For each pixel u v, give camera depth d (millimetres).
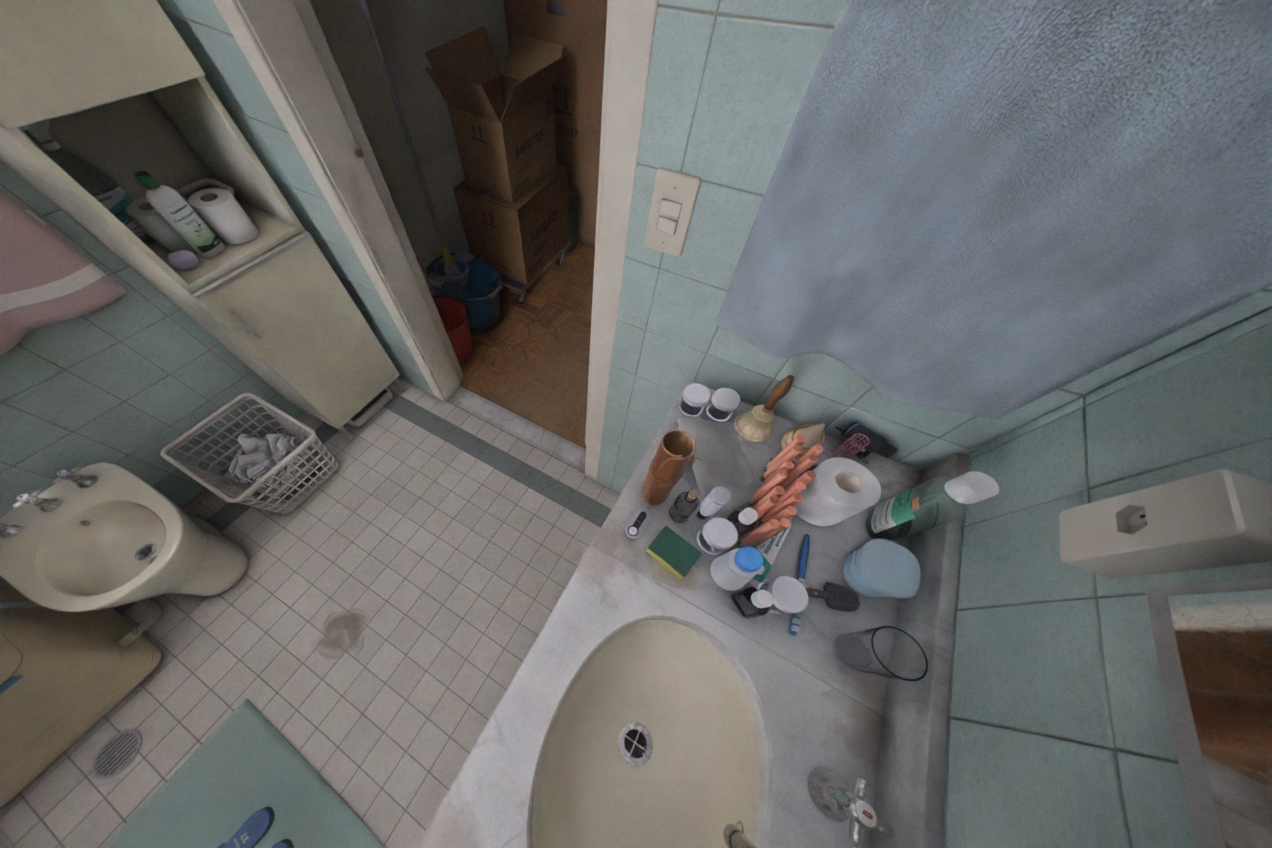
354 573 1482
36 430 1213
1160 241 375
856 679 573
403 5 1536
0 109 769
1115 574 411
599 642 598
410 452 1759
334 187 1068
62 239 1058
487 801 508
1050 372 489
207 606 1432
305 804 1148
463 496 1643
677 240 655
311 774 1181
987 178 407
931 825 442
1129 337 438
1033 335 458
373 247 1226
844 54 383
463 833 494
